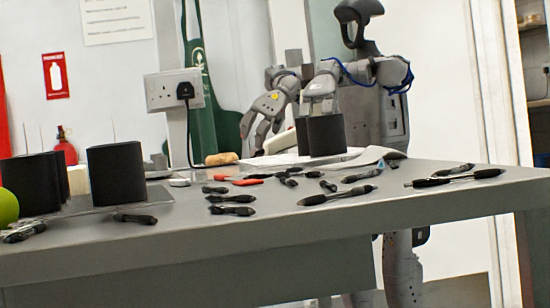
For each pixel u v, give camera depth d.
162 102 2.577
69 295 1.416
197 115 4.088
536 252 1.223
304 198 1.186
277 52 4.036
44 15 4.091
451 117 4.199
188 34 4.199
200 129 4.058
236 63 4.236
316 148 2.018
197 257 1.119
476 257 4.233
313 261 1.478
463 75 4.208
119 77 4.152
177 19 4.190
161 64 2.615
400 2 4.144
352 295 2.784
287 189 1.491
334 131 2.010
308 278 1.477
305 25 4.059
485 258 4.242
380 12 2.693
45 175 1.334
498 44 4.446
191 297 1.447
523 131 4.458
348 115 2.709
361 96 2.647
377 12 2.685
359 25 2.661
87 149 1.360
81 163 2.448
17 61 4.075
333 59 2.399
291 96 2.659
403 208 1.160
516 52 4.445
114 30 4.140
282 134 2.535
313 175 1.663
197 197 1.554
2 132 4.017
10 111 4.074
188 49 4.123
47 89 4.096
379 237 4.139
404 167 1.653
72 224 1.334
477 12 4.255
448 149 4.198
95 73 4.134
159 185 1.688
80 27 4.119
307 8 4.057
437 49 4.181
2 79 4.059
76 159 4.034
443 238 4.199
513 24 4.440
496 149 4.295
